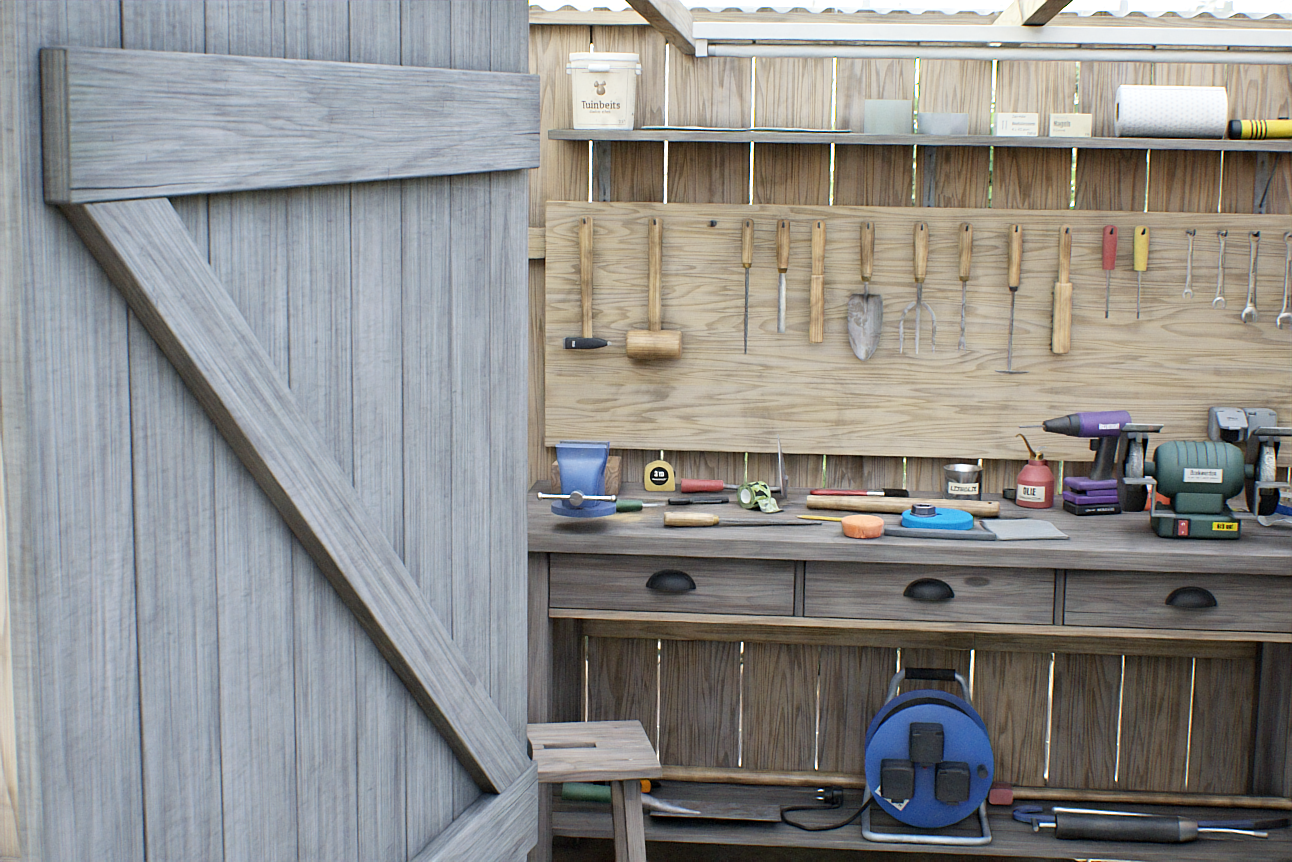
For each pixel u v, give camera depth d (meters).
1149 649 4.639
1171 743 4.715
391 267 1.826
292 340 1.633
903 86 4.539
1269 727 4.565
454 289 1.984
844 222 4.539
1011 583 4.078
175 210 1.434
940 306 4.547
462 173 1.930
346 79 1.655
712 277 4.587
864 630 4.698
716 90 4.582
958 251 4.476
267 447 1.552
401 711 1.907
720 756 4.827
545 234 4.626
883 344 4.573
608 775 3.752
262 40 1.551
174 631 1.466
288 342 1.630
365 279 1.770
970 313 4.543
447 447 1.989
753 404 4.624
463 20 1.967
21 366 1.259
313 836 1.725
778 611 4.134
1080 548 4.028
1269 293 4.470
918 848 4.257
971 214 4.508
